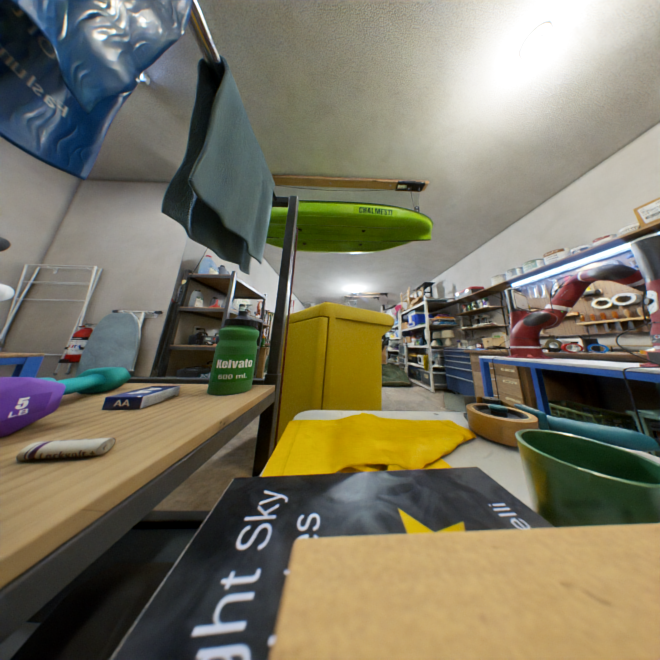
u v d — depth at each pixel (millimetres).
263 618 67
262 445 382
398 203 2026
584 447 167
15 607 77
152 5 174
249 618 66
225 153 290
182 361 1670
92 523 103
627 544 51
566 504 128
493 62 1017
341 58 1013
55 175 1631
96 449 141
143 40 169
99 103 165
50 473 123
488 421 295
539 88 1114
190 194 261
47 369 1370
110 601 187
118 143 1467
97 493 107
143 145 1479
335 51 989
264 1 849
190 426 196
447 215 2195
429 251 3021
